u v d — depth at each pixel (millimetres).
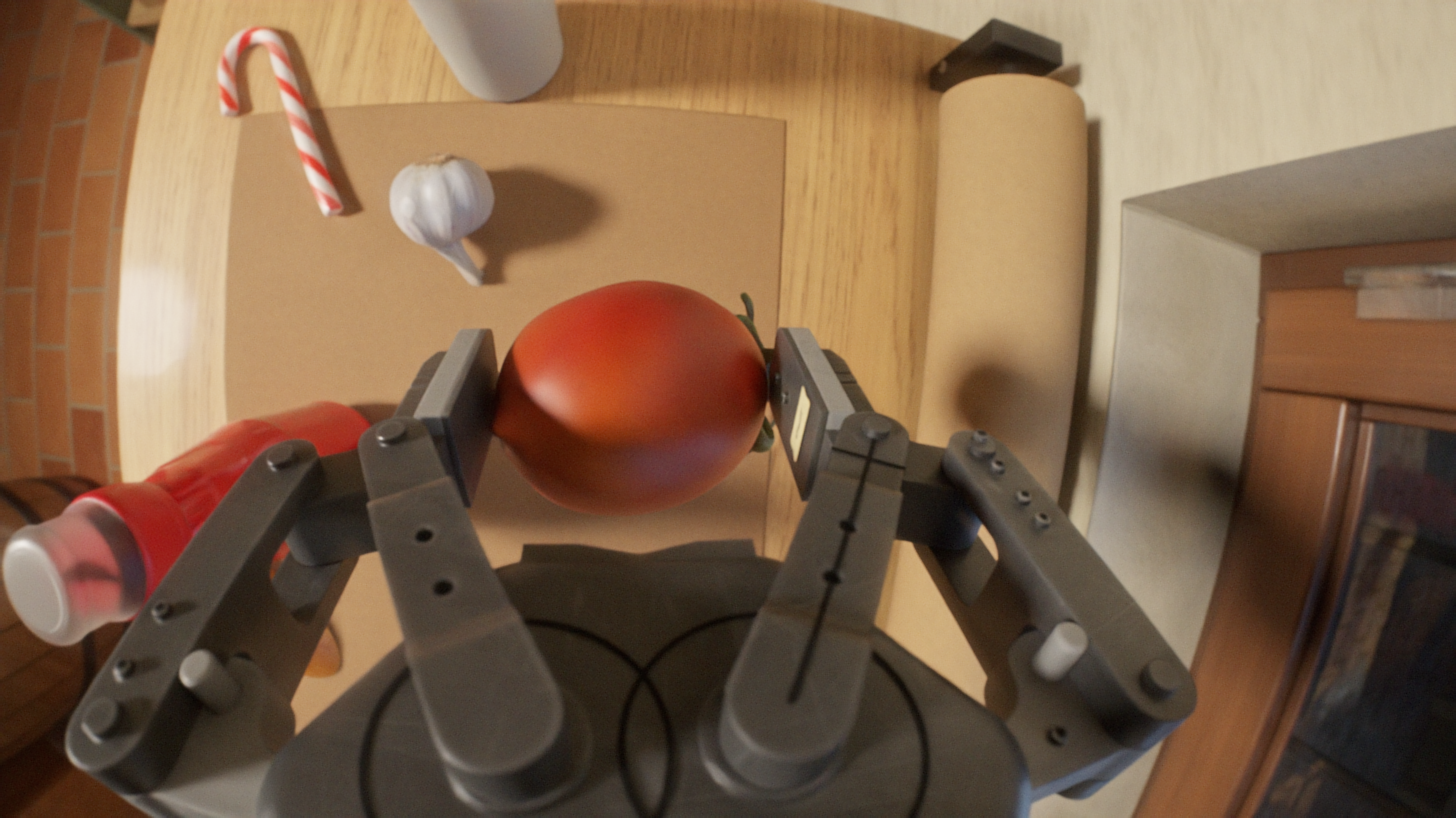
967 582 95
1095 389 282
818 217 330
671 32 304
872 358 344
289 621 72
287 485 76
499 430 110
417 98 289
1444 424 152
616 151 309
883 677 60
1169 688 54
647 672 59
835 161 327
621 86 305
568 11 295
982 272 262
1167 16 212
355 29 277
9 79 834
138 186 265
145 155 263
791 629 55
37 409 966
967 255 268
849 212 332
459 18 200
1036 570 73
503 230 306
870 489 77
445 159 255
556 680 57
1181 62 209
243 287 286
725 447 125
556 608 65
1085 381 291
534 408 110
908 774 50
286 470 79
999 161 252
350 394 304
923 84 328
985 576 96
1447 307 141
